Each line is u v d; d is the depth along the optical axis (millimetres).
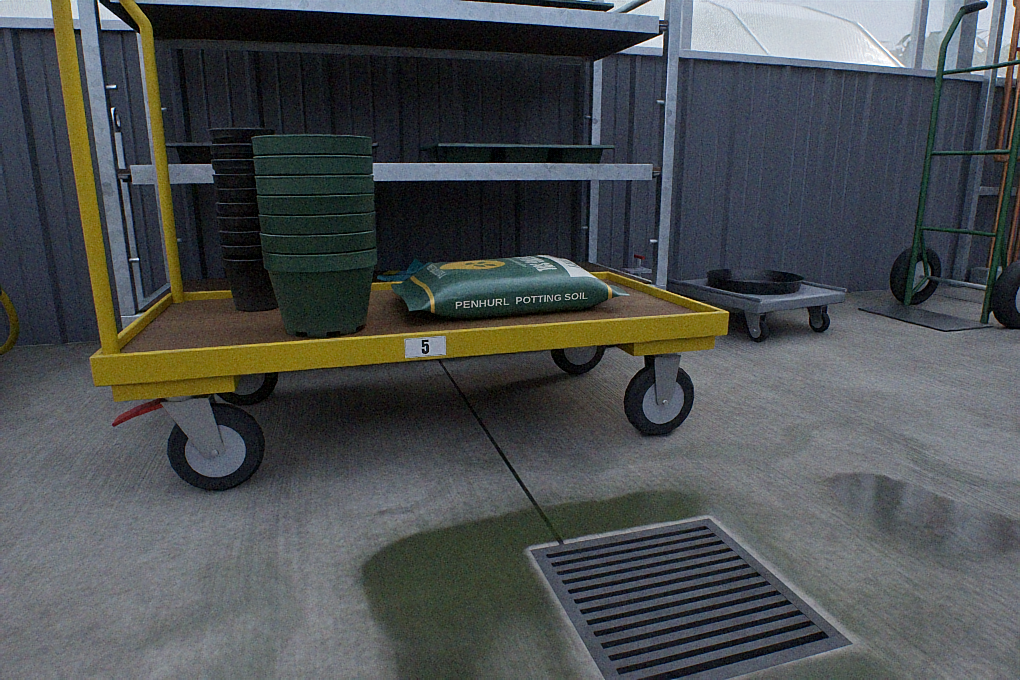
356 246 1089
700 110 2519
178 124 1997
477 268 1304
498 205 2379
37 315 2026
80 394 1572
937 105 2387
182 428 1036
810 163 2726
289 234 1047
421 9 1564
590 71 2276
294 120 2109
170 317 1283
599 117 2301
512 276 1258
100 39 1399
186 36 1853
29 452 1236
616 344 1286
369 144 1096
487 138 2307
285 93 2081
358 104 2154
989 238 3140
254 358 1006
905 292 2585
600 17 1695
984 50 2892
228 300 1457
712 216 2646
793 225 2778
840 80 2671
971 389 1599
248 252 1288
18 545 919
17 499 1052
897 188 2879
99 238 918
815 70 2621
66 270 2020
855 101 2713
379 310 1344
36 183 1927
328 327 1111
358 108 2158
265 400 1535
